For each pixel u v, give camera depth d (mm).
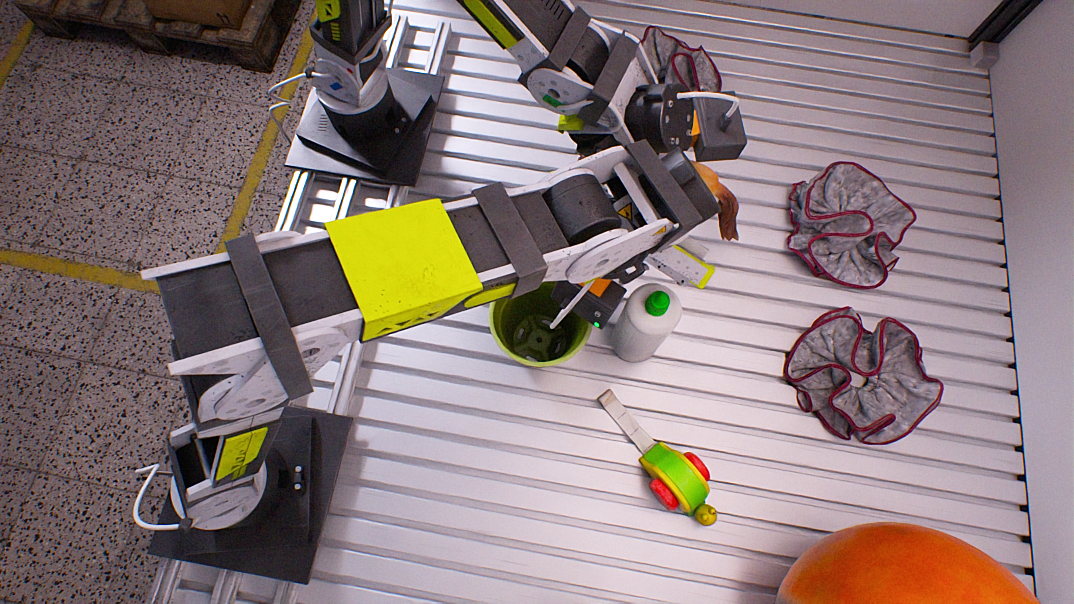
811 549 597
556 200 421
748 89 906
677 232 429
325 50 674
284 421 697
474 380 763
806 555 593
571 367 764
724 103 623
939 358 773
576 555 703
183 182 1829
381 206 834
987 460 732
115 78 1950
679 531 702
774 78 913
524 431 737
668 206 428
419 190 843
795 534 703
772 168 862
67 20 1898
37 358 1647
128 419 1596
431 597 687
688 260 567
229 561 661
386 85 774
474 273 368
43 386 1622
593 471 723
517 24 491
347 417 714
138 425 1592
